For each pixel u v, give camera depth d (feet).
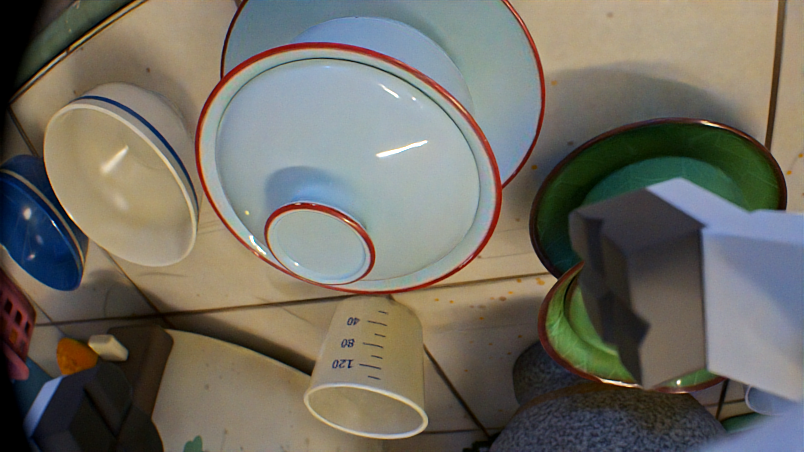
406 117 0.422
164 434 0.758
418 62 0.458
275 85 0.383
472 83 0.625
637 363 0.194
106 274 0.845
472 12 0.546
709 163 0.691
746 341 0.185
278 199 0.441
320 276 0.471
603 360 0.756
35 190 0.491
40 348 1.099
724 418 1.510
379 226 0.480
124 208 0.622
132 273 0.851
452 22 0.560
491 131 0.670
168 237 0.644
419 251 0.526
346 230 0.431
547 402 0.956
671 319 0.188
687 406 0.944
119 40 0.490
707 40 0.629
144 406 0.754
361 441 1.141
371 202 0.457
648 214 0.196
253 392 0.931
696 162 0.677
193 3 0.491
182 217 0.654
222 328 1.012
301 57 0.382
